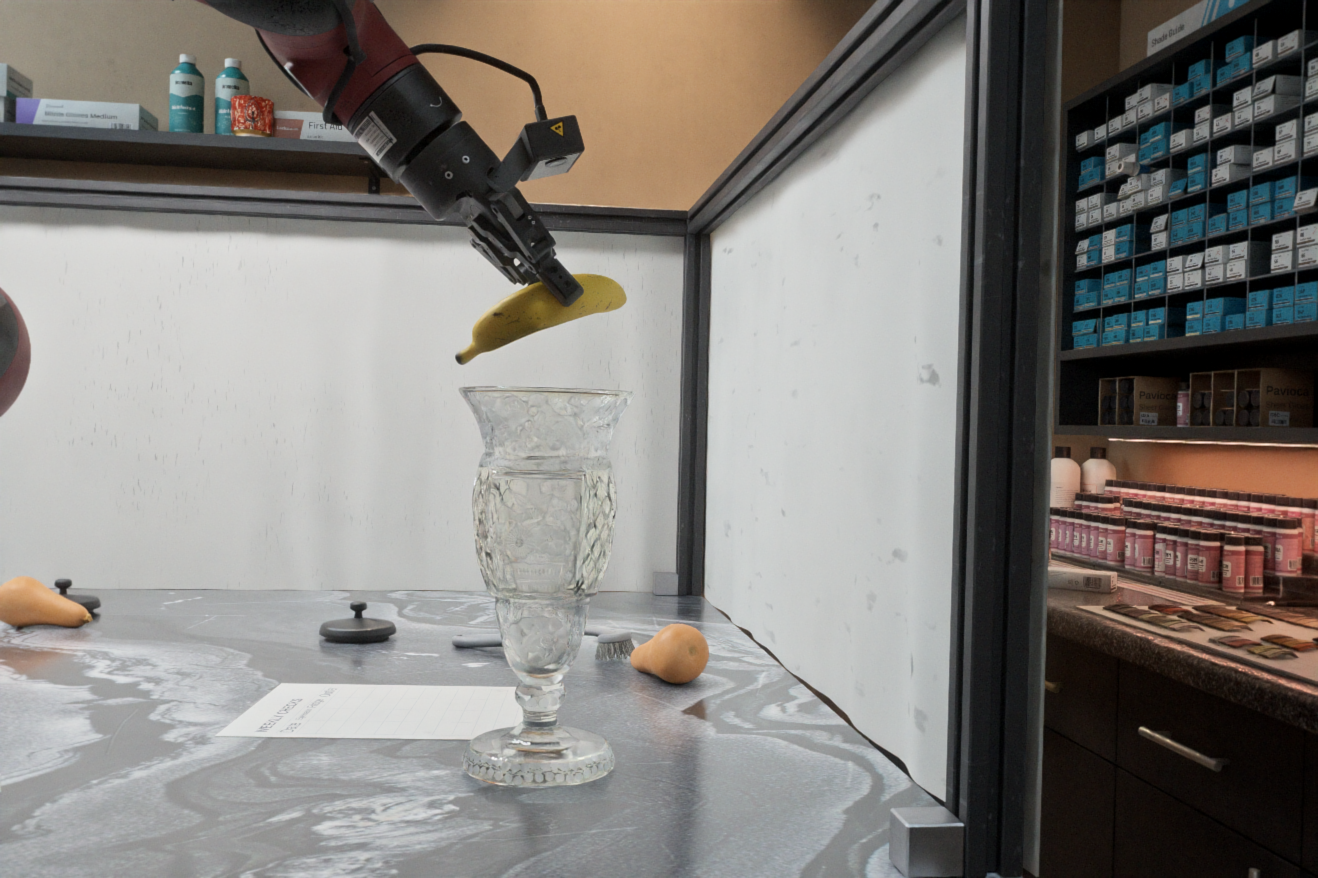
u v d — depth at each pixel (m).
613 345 2.052
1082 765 1.825
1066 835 1.870
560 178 2.725
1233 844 1.454
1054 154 0.780
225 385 1.959
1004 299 0.781
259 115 2.430
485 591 2.016
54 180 1.877
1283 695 1.325
